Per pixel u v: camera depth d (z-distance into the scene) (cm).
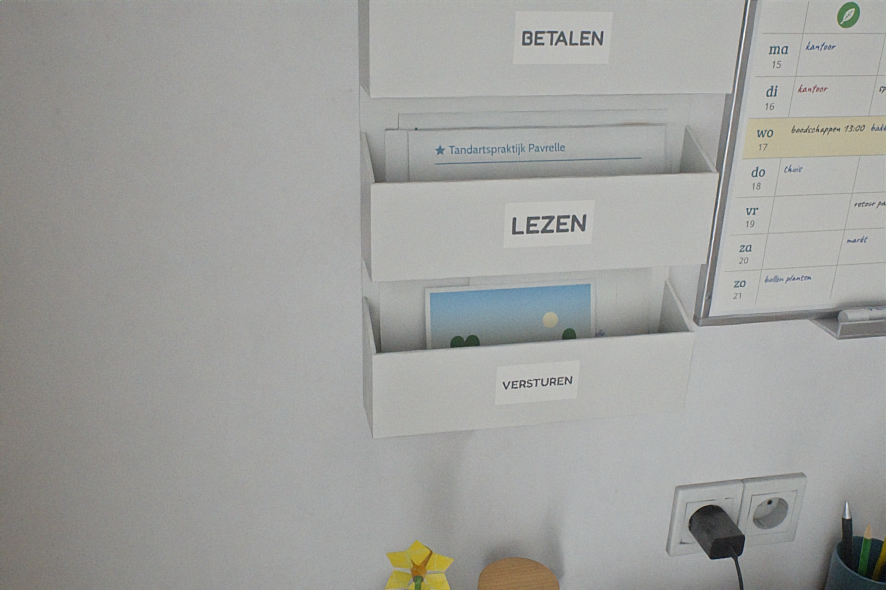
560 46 60.4
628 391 72.9
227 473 75.3
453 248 64.7
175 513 75.7
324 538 79.9
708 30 62.2
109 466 72.7
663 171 70.7
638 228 67.2
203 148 64.4
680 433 83.7
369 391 69.7
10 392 68.5
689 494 85.7
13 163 62.1
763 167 73.1
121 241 65.8
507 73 60.5
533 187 64.1
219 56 62.2
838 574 86.2
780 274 77.6
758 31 68.4
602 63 61.5
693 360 80.7
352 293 71.2
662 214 67.1
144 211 65.3
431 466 79.3
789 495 88.4
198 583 79.0
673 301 74.8
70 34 59.7
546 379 70.7
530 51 60.2
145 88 62.0
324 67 63.9
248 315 70.1
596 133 69.0
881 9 69.8
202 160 64.7
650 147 70.2
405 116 65.9
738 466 86.8
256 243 68.0
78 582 76.4
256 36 62.2
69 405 70.0
